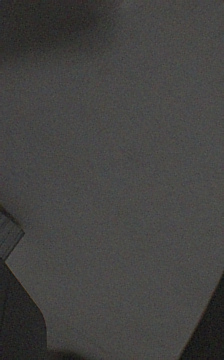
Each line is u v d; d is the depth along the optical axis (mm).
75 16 232
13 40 270
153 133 271
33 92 299
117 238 402
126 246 406
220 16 193
